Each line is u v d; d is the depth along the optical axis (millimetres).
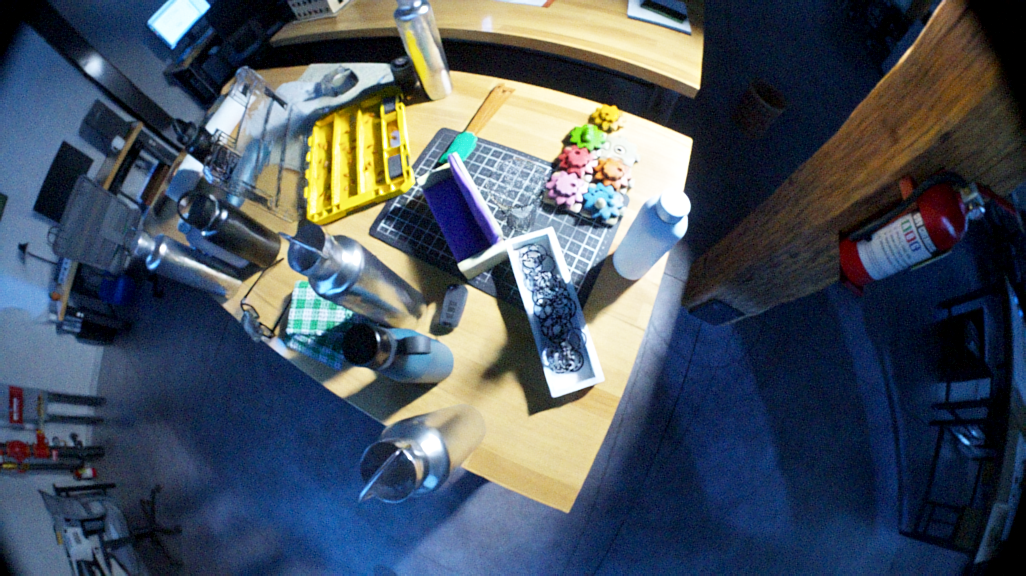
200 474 1291
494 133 649
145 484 1304
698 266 1205
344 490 1222
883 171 274
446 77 642
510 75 985
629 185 578
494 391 530
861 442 964
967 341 648
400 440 253
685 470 1107
